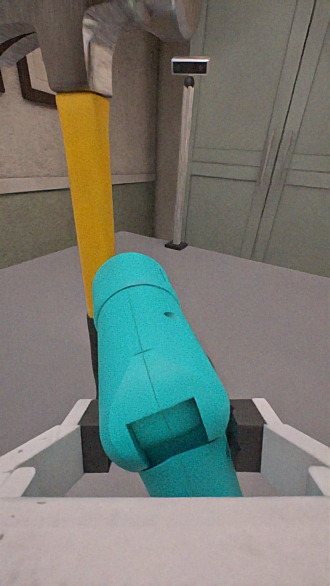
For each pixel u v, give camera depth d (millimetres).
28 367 316
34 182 1047
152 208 2055
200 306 479
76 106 128
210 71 1026
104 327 89
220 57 990
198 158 1196
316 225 1107
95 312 106
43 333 377
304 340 405
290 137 972
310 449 62
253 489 213
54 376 306
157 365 65
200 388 62
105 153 142
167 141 1797
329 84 887
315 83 902
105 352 78
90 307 200
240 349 375
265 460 74
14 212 1016
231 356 360
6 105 880
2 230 992
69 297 475
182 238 1432
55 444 66
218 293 531
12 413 260
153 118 1715
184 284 559
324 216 1078
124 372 65
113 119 1375
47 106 1016
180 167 668
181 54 1523
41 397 279
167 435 67
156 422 64
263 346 385
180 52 1520
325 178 1011
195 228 1375
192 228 1383
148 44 1458
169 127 1748
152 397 61
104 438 61
